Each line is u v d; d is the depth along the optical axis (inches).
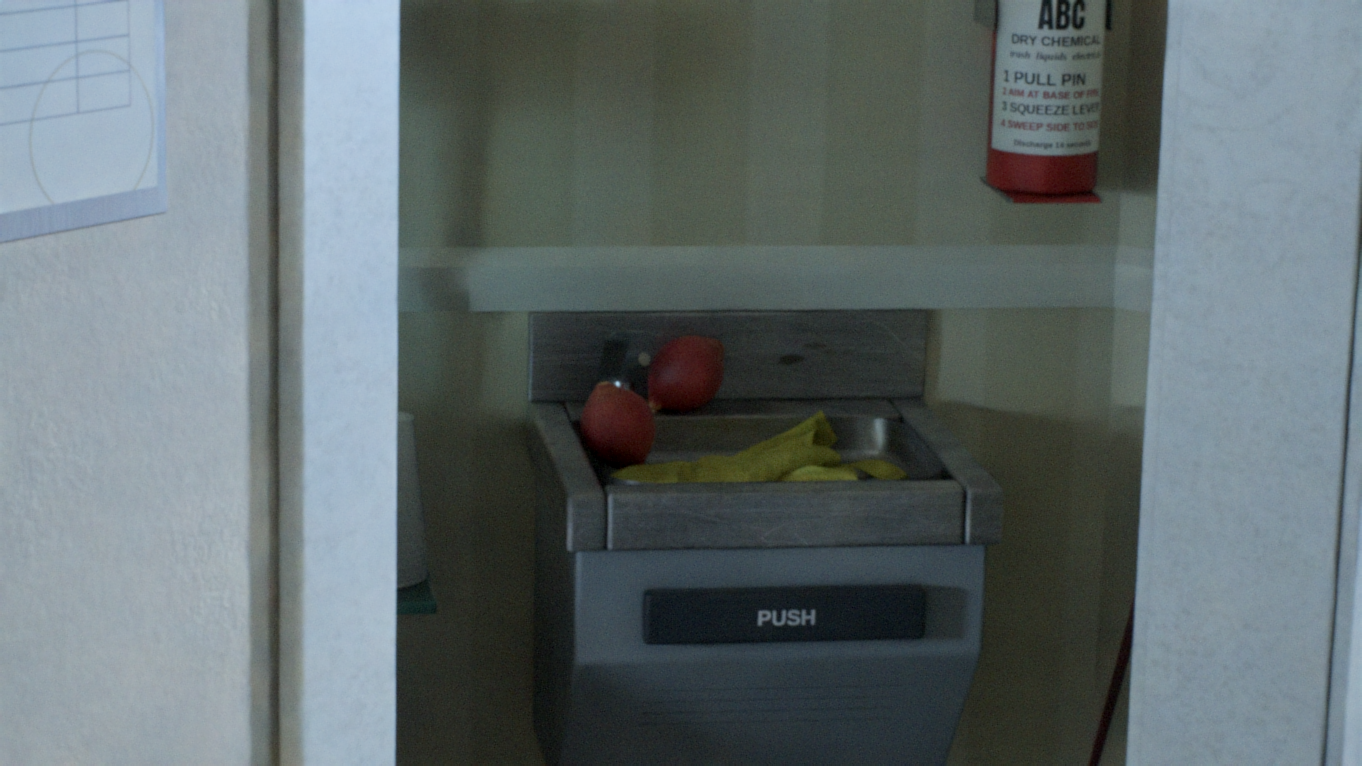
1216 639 105.05
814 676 127.29
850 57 135.45
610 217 135.53
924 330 137.95
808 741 130.95
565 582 127.46
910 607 125.40
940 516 125.28
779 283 136.41
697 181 135.70
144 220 60.89
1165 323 104.28
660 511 123.74
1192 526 104.89
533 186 134.82
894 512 125.00
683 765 131.49
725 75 134.91
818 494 124.46
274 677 65.50
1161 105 136.53
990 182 134.34
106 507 61.24
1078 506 141.00
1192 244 103.27
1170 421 104.73
